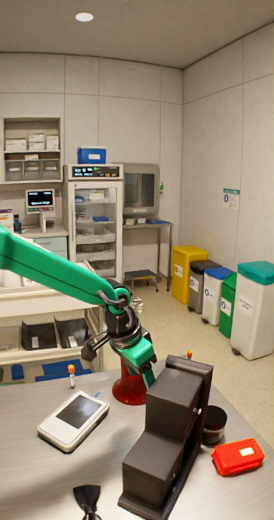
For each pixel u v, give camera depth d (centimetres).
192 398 52.9
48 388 86.1
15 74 317.2
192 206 399.6
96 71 346.5
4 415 73.6
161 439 54.6
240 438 66.3
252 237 290.8
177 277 378.8
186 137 395.4
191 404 54.2
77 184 312.0
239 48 266.9
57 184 364.5
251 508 47.7
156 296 394.5
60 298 165.8
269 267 242.2
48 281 43.4
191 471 58.3
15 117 301.2
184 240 428.6
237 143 296.8
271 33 221.8
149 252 435.0
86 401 77.8
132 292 395.7
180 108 394.2
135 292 407.5
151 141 393.8
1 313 156.8
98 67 345.8
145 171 384.4
